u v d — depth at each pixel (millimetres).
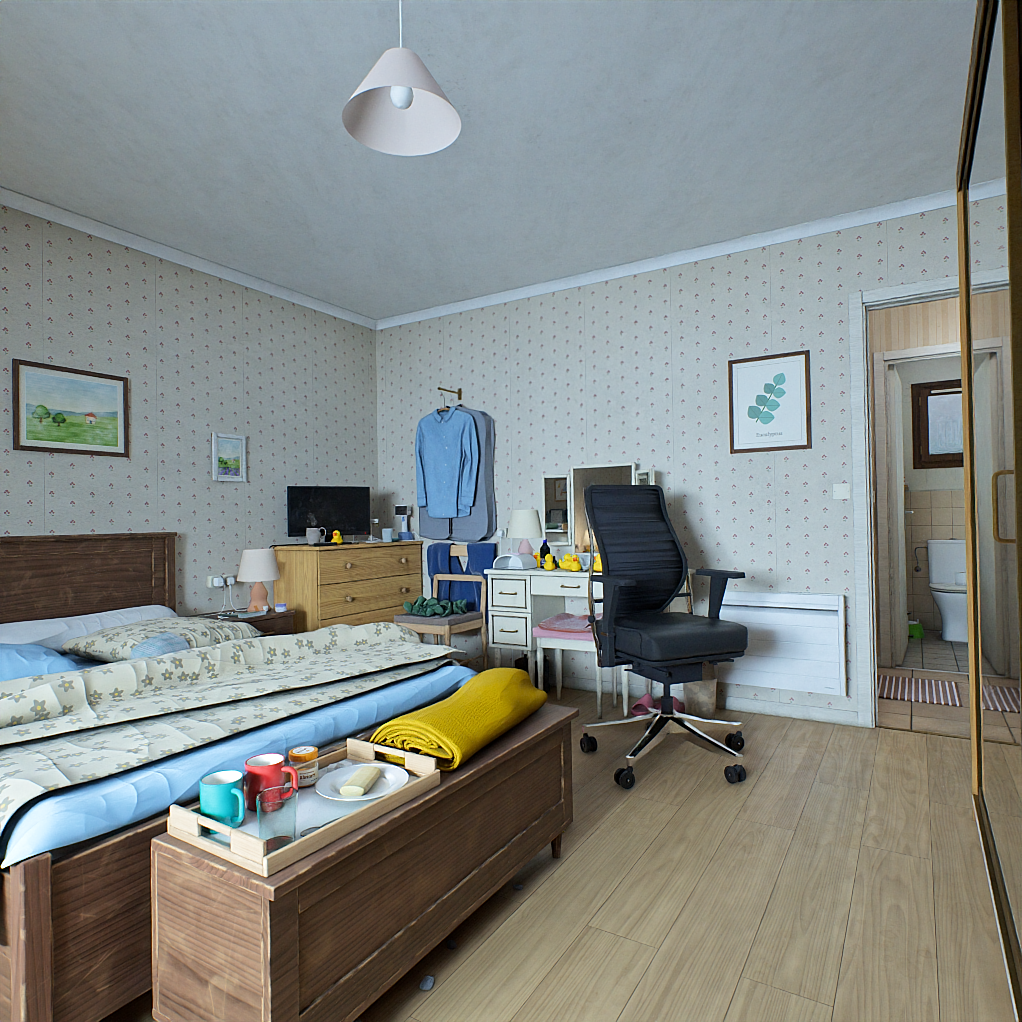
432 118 1781
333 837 1236
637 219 3276
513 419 4295
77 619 2909
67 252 3124
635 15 1942
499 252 3654
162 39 2005
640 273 3849
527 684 2042
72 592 3073
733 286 3577
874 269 3230
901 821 2251
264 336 4066
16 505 2925
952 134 2583
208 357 3739
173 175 2789
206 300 3736
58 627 2811
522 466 4259
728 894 1836
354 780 1435
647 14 1939
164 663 1922
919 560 5914
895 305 3221
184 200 3006
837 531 3313
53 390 3053
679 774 2692
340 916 1248
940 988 1460
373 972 1309
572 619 3756
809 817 2292
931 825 2218
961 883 1870
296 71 2158
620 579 2639
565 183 2911
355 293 4272
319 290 4206
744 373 3538
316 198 3008
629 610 3083
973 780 2245
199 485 3676
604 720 3423
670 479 3756
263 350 4057
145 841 1352
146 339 3438
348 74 2177
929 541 5718
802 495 3397
